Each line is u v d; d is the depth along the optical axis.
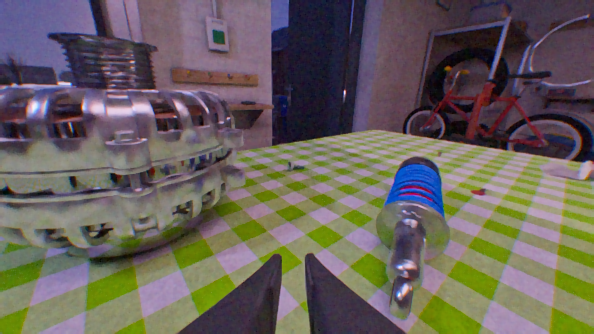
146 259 0.268
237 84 1.102
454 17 2.411
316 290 0.065
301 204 0.406
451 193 0.470
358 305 0.053
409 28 1.926
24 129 0.178
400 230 0.250
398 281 0.178
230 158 0.319
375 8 1.678
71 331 0.189
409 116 2.066
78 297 0.219
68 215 0.195
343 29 1.817
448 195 0.460
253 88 1.161
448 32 2.048
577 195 0.479
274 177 0.527
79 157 0.184
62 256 0.270
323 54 2.050
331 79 2.016
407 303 0.168
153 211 0.215
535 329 0.202
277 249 0.290
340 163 0.643
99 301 0.215
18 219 0.192
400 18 1.807
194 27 0.926
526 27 2.401
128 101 0.204
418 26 2.008
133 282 0.237
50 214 0.192
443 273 0.260
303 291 0.231
